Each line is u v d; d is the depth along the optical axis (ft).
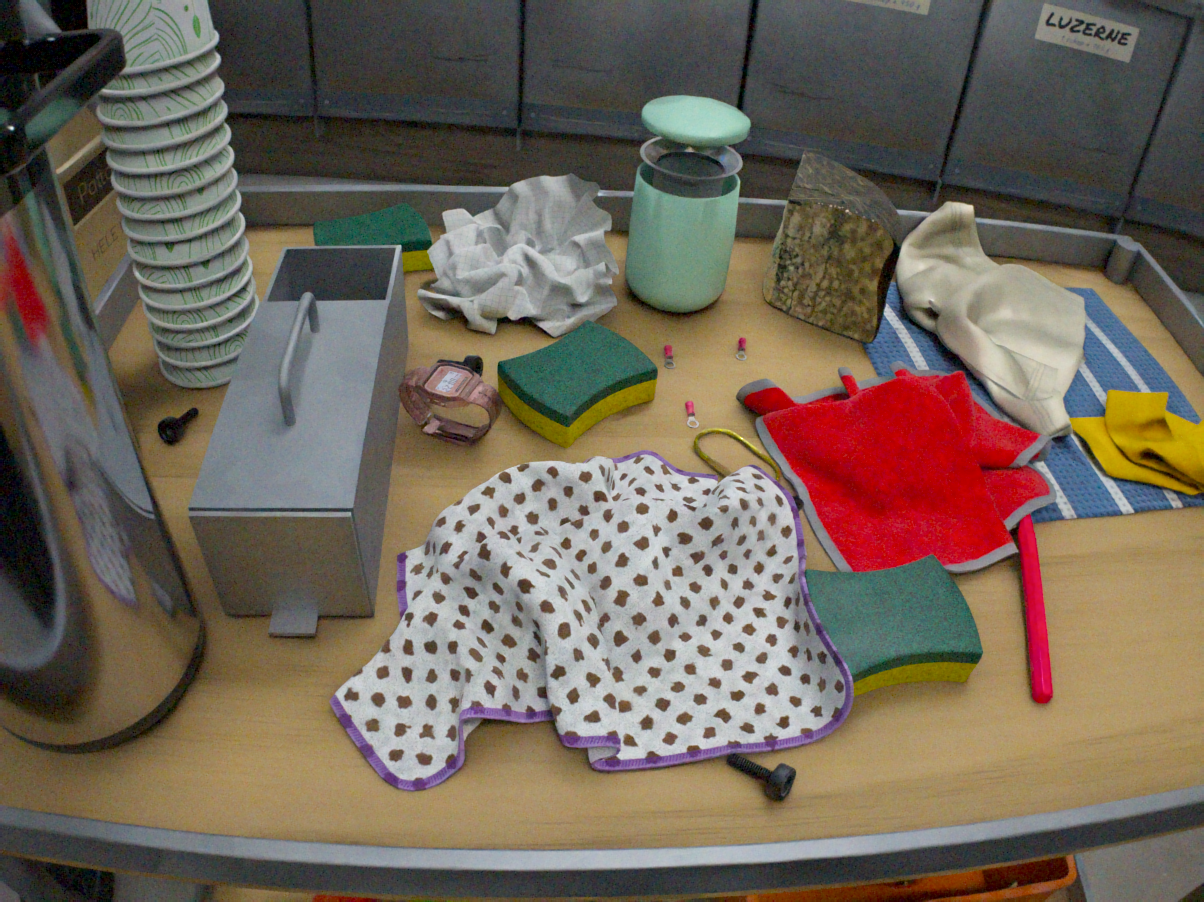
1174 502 1.887
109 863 1.115
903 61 6.443
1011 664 1.542
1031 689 1.502
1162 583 1.706
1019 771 1.378
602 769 1.341
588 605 1.458
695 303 2.199
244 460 1.397
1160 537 1.807
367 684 1.402
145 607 1.192
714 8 6.332
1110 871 3.525
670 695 1.449
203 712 1.349
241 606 1.461
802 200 2.145
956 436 1.794
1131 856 3.577
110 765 1.254
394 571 1.603
